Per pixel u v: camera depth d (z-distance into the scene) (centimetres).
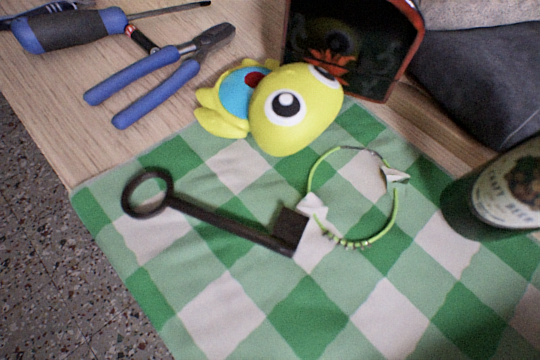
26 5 30.8
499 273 21.2
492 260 21.6
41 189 109.7
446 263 21.1
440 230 22.4
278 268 19.8
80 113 24.6
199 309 17.9
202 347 16.8
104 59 28.1
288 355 17.3
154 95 24.7
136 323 91.0
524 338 19.1
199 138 24.5
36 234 101.3
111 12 28.0
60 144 22.9
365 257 20.8
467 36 25.9
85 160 22.5
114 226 19.8
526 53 23.7
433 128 26.3
